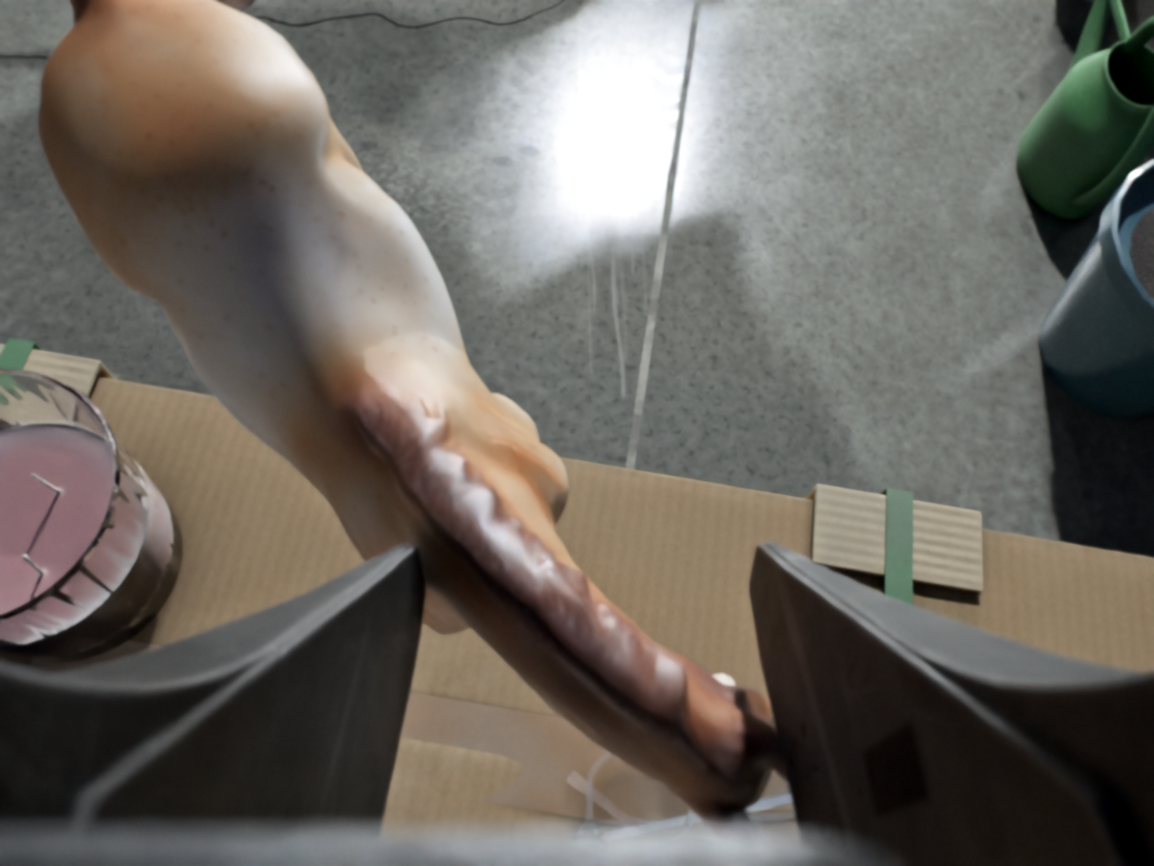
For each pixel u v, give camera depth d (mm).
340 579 115
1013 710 64
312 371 154
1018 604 525
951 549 531
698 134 1496
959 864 72
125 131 148
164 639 491
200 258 151
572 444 1262
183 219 148
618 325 1343
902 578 520
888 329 1367
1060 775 57
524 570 132
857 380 1329
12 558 441
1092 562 539
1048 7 1663
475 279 1361
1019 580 531
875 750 89
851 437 1291
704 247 1407
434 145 1456
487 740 479
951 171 1496
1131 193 1197
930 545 531
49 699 51
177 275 152
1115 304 1155
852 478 1266
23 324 1288
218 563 509
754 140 1498
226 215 149
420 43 1541
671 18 1598
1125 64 1413
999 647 82
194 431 539
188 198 147
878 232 1438
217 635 89
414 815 462
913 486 1266
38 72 1470
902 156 1502
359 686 110
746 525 536
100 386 548
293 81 153
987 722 66
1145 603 530
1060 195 1432
